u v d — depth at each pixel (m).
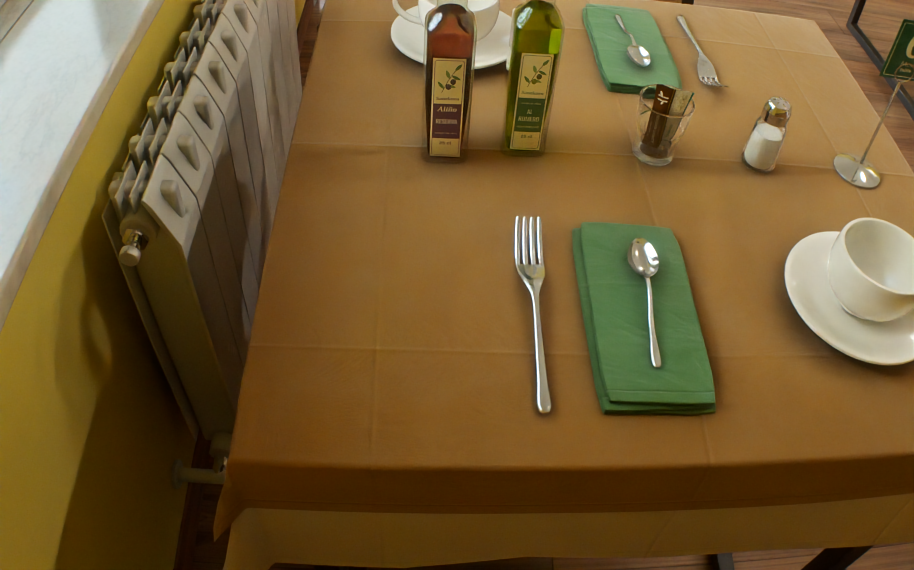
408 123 0.795
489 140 0.783
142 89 0.971
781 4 2.682
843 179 0.785
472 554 0.659
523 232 0.681
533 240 0.680
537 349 0.601
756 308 0.652
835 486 0.583
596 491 0.566
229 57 1.018
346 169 0.741
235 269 1.073
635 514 0.613
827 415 0.580
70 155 0.499
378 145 0.768
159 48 1.024
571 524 0.621
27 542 0.657
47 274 0.721
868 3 2.800
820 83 0.916
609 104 0.841
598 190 0.742
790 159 0.800
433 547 0.641
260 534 0.617
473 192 0.729
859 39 2.531
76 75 0.555
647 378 0.583
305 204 0.706
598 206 0.727
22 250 0.435
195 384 1.077
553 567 1.241
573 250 0.684
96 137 0.830
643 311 0.627
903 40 0.664
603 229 0.690
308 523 0.609
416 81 0.847
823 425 0.573
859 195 0.769
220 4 1.062
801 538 0.680
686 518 0.626
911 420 0.579
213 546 1.225
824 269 0.676
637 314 0.625
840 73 0.939
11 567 0.620
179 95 0.916
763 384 0.598
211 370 1.050
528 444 0.553
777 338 0.631
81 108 0.526
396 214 0.703
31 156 0.488
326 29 0.916
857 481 0.580
